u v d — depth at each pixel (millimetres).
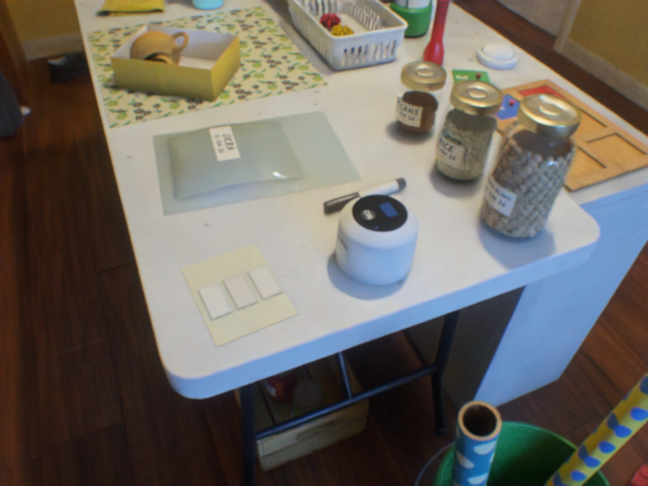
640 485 1192
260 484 1205
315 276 667
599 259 1005
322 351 625
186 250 693
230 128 830
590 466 833
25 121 2212
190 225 726
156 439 1272
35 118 2229
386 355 1453
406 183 781
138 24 1170
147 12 1213
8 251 1691
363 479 1218
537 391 1384
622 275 1105
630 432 766
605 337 1508
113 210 1837
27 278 1614
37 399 1336
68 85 2425
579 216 757
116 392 1356
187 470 1222
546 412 1343
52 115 2247
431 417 1329
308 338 602
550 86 1081
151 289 646
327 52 1088
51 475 1204
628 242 1007
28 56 2583
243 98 957
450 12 1355
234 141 806
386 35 1012
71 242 1725
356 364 1431
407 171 820
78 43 2637
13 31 2396
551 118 608
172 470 1221
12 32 2359
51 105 2303
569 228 739
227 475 1217
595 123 997
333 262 684
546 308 1058
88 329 1490
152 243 700
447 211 757
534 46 2814
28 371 1391
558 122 600
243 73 1022
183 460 1239
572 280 1019
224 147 795
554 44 2784
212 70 910
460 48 1211
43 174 1968
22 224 1779
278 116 920
